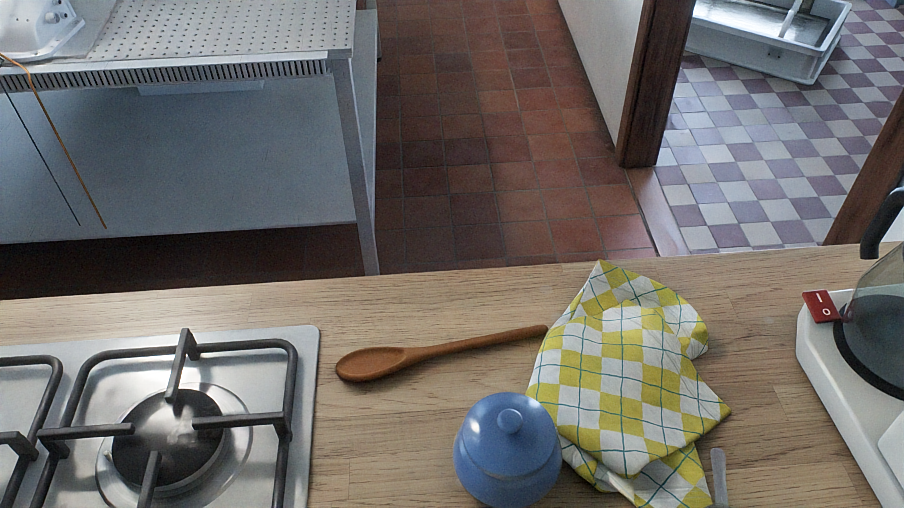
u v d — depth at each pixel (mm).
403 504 606
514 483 564
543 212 2209
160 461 595
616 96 2381
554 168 2362
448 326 743
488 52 2904
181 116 2209
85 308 769
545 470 572
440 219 2194
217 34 1493
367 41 2522
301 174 1996
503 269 800
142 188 1964
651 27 1990
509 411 569
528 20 3091
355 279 793
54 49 1430
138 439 619
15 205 1922
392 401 679
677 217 2183
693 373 682
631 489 596
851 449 626
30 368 706
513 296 771
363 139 2109
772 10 2996
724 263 801
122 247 2130
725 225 2154
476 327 741
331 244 2123
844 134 2469
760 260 803
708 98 2640
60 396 682
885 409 624
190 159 2053
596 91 2639
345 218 1863
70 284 2025
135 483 594
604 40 2484
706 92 2669
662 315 741
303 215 1874
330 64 1479
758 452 635
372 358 706
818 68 2725
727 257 807
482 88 2713
